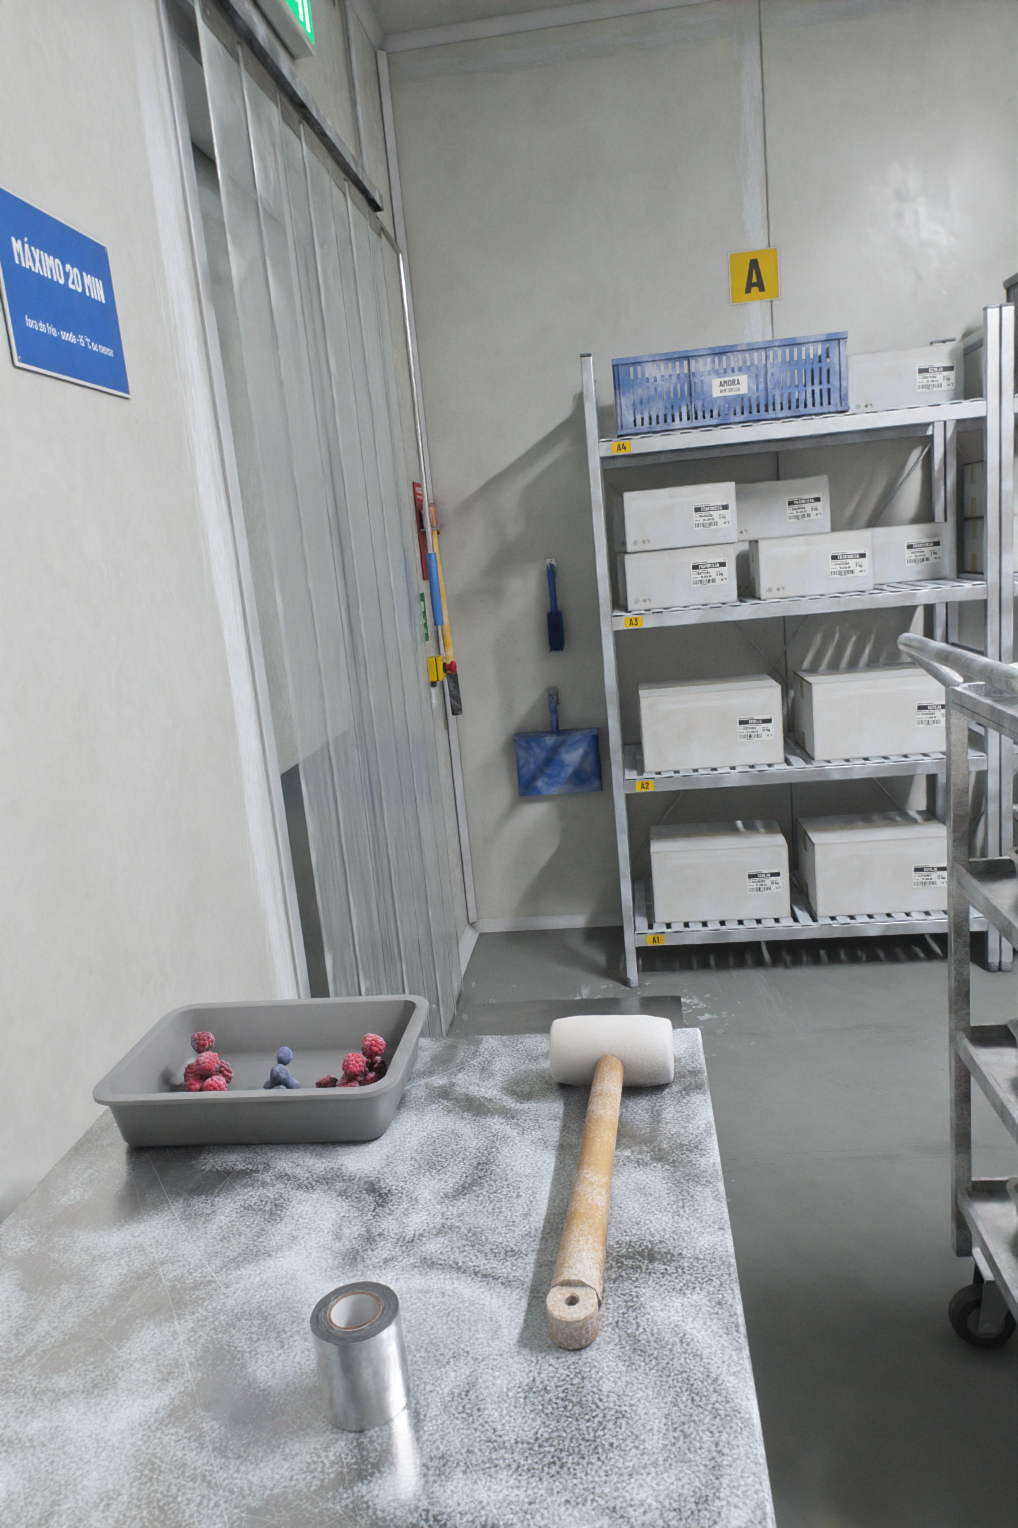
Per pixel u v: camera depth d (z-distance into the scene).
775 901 3.023
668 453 3.200
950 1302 1.641
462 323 3.253
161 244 1.510
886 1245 1.882
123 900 1.272
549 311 3.217
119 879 1.266
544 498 3.335
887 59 2.979
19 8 1.181
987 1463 1.436
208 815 1.537
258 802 1.735
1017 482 2.930
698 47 3.025
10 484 1.098
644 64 3.050
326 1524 0.475
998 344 2.607
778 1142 2.226
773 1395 1.581
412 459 3.229
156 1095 0.783
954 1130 1.601
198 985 1.464
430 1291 0.618
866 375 2.790
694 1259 0.624
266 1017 0.928
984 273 3.064
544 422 3.287
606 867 3.565
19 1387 0.575
